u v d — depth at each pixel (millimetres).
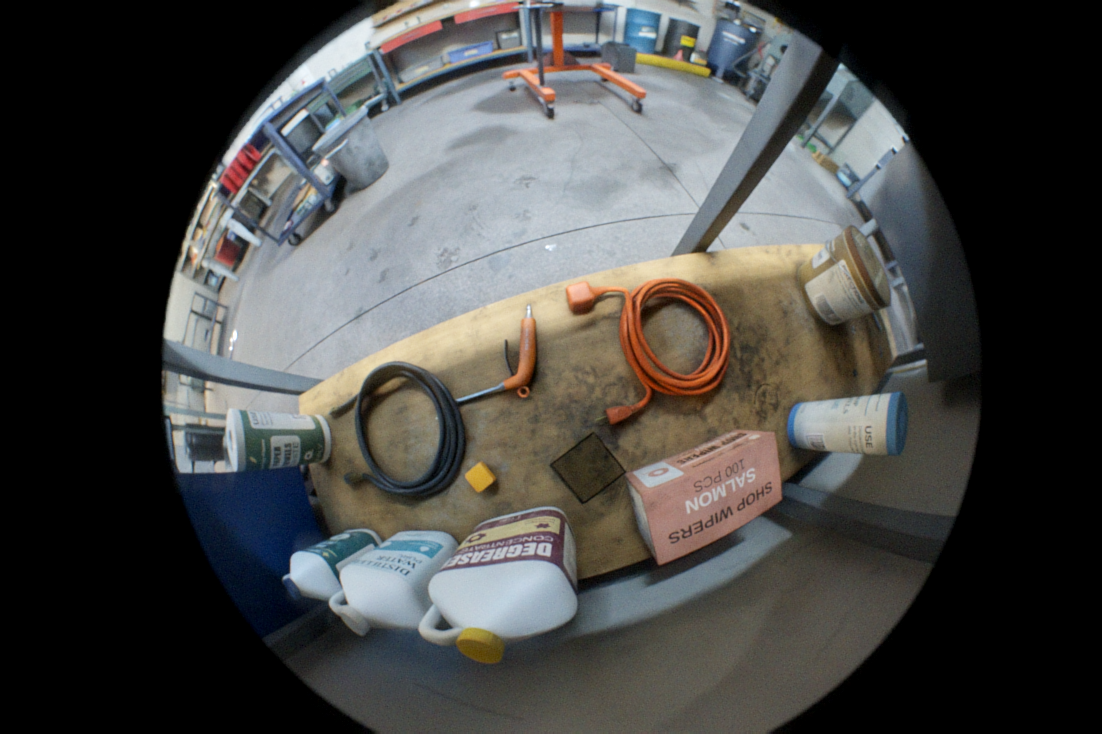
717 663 133
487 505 392
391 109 976
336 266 669
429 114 863
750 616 193
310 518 365
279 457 234
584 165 721
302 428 317
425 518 384
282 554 192
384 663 140
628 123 788
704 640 192
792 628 115
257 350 618
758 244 681
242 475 172
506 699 131
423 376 390
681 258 464
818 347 440
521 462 405
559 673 197
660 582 391
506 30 623
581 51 1123
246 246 794
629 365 430
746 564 322
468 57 788
